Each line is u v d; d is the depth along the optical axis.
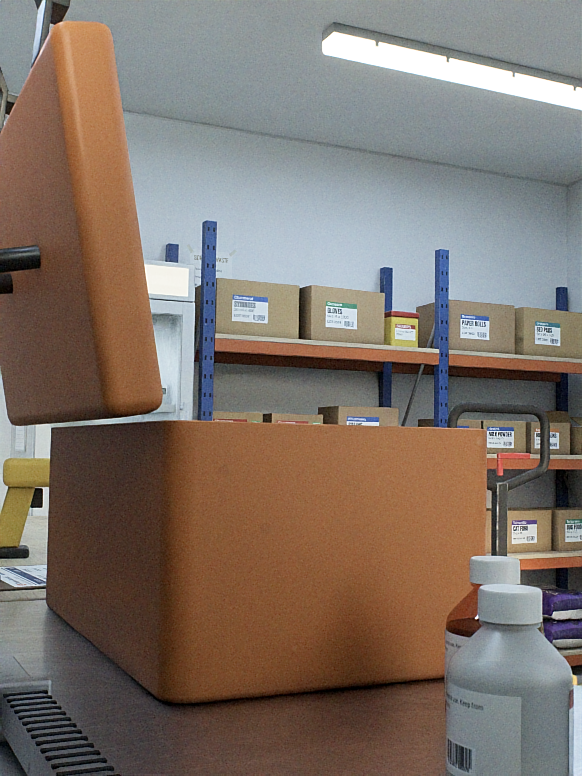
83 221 0.653
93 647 0.851
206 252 3.861
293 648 0.699
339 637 0.715
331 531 0.717
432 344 4.499
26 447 3.641
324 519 0.715
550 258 5.327
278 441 0.702
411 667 0.740
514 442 4.601
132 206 0.666
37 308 0.820
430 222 4.999
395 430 0.745
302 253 4.672
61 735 0.491
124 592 0.759
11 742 0.540
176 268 3.735
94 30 0.660
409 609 0.742
